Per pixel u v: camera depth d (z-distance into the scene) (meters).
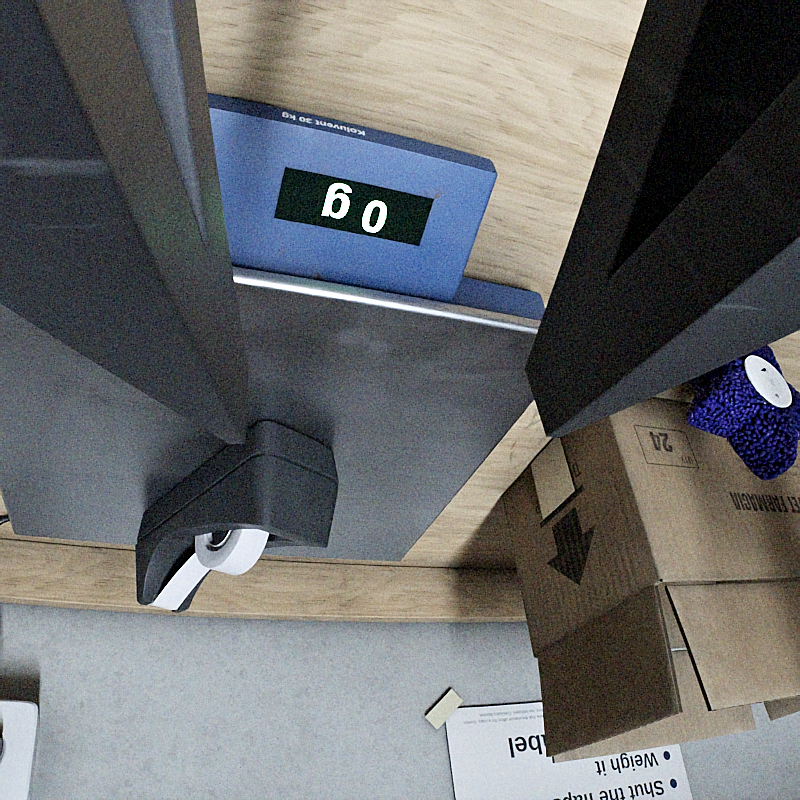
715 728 0.537
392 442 0.416
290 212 0.292
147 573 0.425
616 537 0.446
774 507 0.478
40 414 0.356
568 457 0.515
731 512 0.457
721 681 0.359
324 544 0.377
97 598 0.592
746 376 0.409
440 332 0.337
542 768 0.651
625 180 0.055
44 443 0.379
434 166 0.294
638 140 0.053
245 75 0.268
